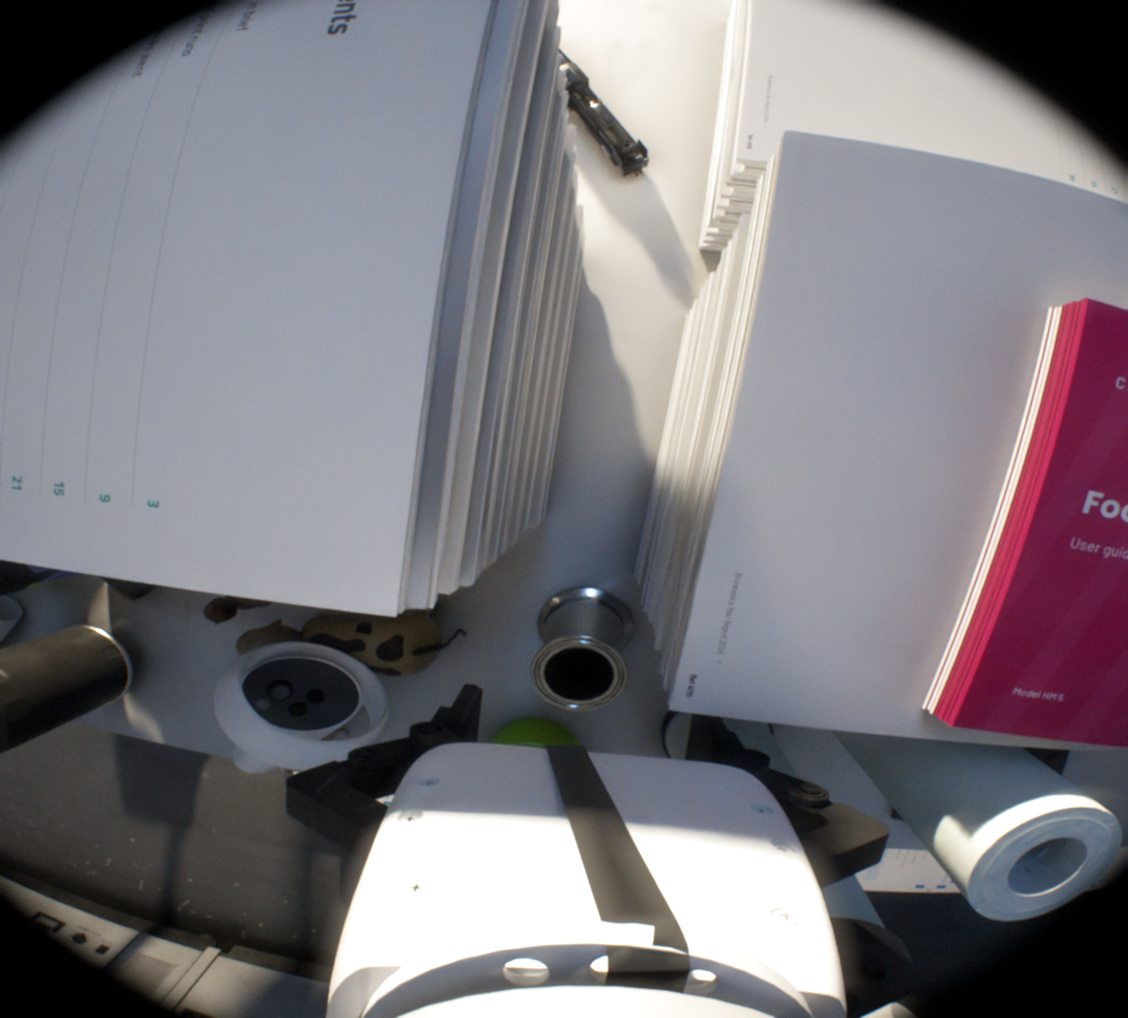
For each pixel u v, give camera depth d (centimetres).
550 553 41.4
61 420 13.0
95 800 150.2
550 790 14.6
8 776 152.6
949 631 17.3
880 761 23.0
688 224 38.0
